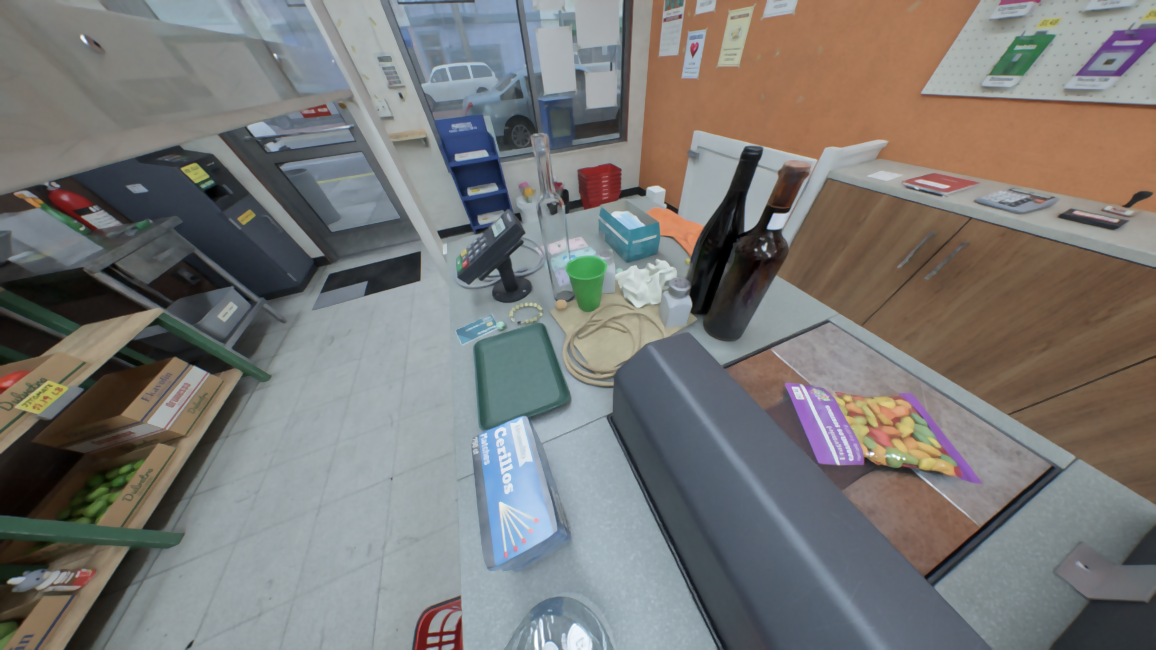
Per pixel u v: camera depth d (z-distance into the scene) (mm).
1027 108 976
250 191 2180
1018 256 883
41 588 860
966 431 365
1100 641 219
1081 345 830
